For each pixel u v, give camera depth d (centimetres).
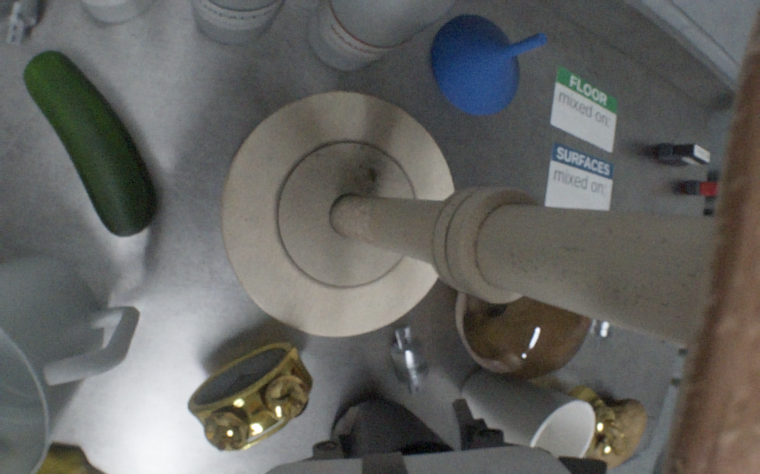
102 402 28.1
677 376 123.4
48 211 25.9
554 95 42.8
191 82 29.4
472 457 12.1
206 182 30.5
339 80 33.9
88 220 27.2
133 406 29.1
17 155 24.6
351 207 27.7
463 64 35.6
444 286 39.2
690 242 7.7
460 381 40.9
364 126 32.2
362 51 28.5
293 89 32.5
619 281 9.1
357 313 33.1
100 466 28.0
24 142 24.7
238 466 32.8
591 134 45.5
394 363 37.8
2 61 23.3
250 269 29.7
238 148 31.2
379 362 37.2
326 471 11.9
